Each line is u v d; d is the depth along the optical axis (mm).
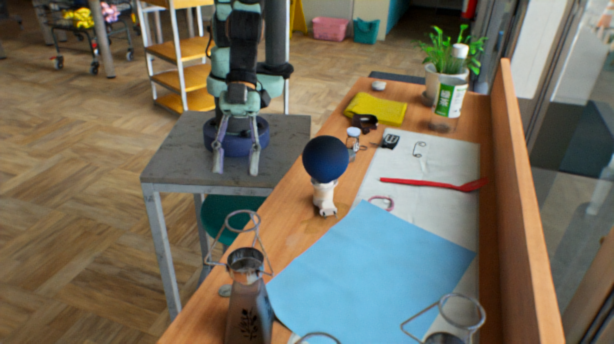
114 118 3121
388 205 755
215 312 546
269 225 700
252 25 589
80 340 1522
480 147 957
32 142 2774
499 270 624
